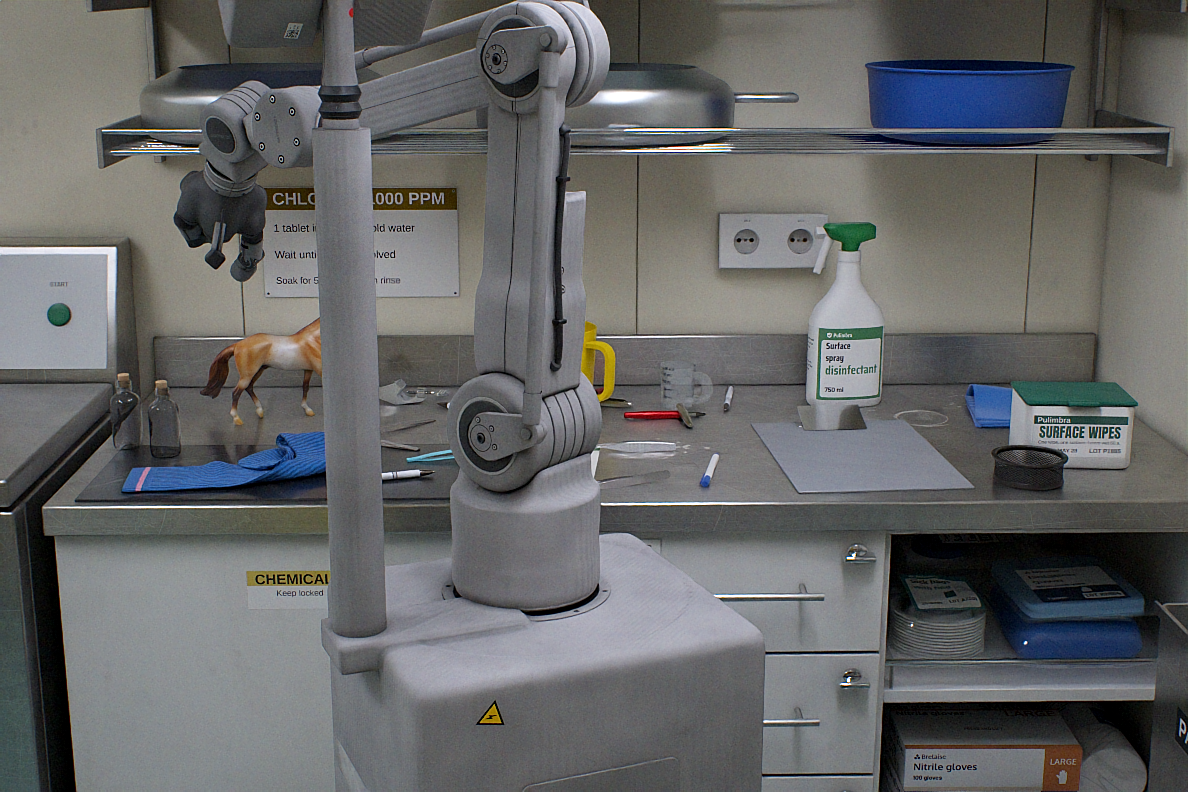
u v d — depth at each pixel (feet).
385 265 8.215
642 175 8.141
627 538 6.015
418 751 4.796
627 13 7.942
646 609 5.365
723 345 8.314
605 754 5.031
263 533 6.499
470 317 8.303
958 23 7.988
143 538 6.563
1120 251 8.044
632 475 6.725
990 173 8.176
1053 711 7.480
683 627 5.193
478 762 4.861
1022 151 7.095
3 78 7.955
